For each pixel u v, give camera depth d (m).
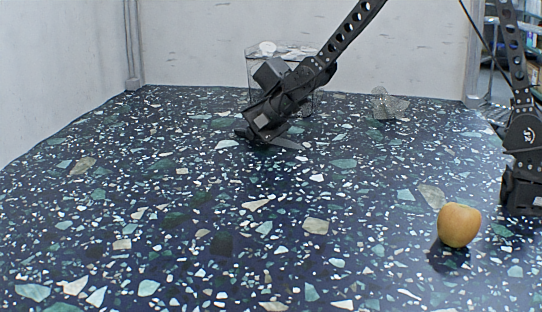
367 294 0.525
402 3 1.236
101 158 0.915
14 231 0.635
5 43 0.827
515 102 0.646
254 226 0.675
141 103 1.291
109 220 0.684
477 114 1.187
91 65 1.214
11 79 0.869
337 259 0.595
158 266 0.578
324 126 1.088
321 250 0.615
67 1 1.057
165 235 0.650
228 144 0.984
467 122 1.121
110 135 1.045
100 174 0.842
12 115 0.889
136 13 1.372
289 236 0.650
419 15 1.242
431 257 0.589
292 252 0.612
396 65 1.318
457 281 0.535
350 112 1.191
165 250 0.614
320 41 1.335
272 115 0.916
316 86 0.835
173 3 1.364
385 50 1.303
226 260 0.595
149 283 0.544
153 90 1.427
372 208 0.721
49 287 0.517
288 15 1.321
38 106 0.993
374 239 0.637
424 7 1.229
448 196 0.751
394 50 1.299
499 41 5.303
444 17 1.226
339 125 1.095
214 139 1.013
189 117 1.161
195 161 0.900
